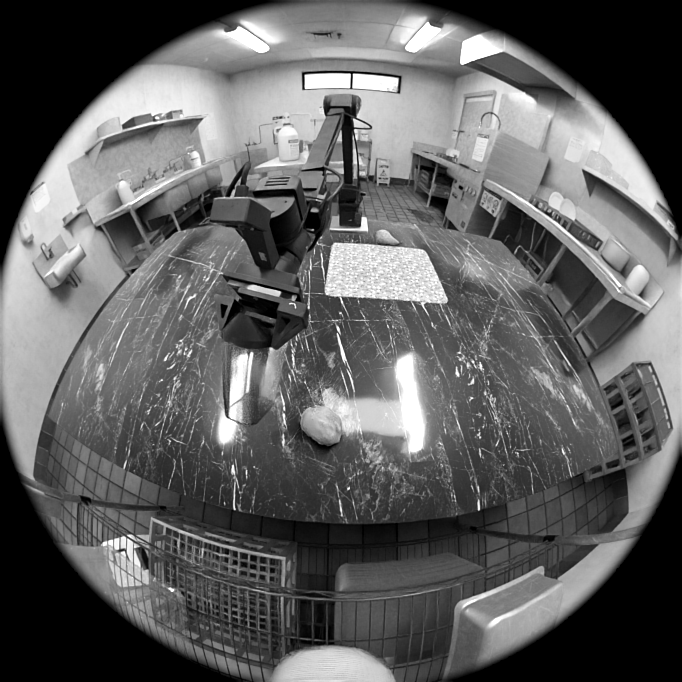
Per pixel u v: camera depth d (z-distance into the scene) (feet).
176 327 1.684
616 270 2.435
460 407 1.336
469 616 0.560
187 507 2.419
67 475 1.896
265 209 0.560
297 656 0.401
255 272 0.788
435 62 4.978
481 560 2.032
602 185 2.246
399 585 1.204
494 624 0.383
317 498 1.003
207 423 1.208
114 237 4.539
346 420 1.281
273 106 8.880
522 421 1.253
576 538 0.648
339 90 8.237
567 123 2.209
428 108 8.793
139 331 1.645
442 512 0.946
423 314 1.850
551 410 1.287
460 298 2.021
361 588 1.199
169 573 1.197
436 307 1.915
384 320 1.786
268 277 0.787
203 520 2.351
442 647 0.653
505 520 2.385
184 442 1.113
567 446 1.091
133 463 0.956
